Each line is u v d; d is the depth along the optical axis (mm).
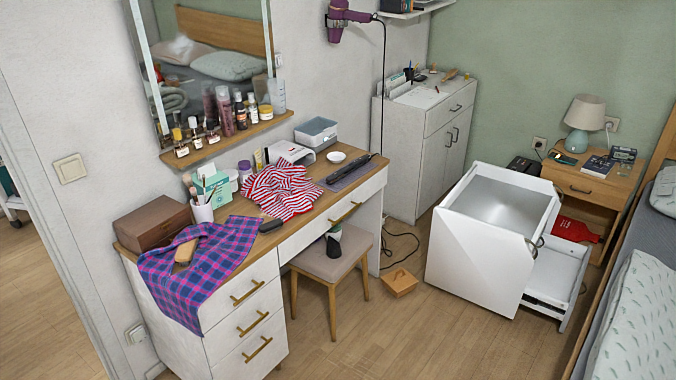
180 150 1593
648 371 1309
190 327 1423
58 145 1345
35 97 1254
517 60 2686
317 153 2134
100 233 1552
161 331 1732
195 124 1609
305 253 1989
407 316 2264
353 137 2647
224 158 1893
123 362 1827
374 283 2460
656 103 2345
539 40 2561
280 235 1614
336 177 1887
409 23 2720
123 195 1574
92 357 2077
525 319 2241
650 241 1983
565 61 2526
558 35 2489
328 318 2258
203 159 1805
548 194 2311
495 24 2673
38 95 1258
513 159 2894
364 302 2345
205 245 1567
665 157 2389
